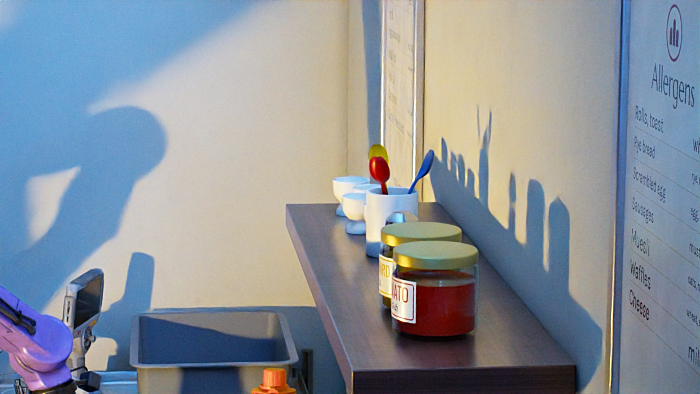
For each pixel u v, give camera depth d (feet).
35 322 8.615
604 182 5.341
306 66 12.205
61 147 12.124
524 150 6.478
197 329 12.147
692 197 4.386
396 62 9.613
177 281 12.353
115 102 12.112
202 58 12.124
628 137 4.967
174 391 10.954
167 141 12.190
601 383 5.406
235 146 12.243
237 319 12.167
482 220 7.317
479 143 7.363
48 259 12.237
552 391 5.678
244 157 12.262
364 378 5.608
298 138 12.279
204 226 12.310
